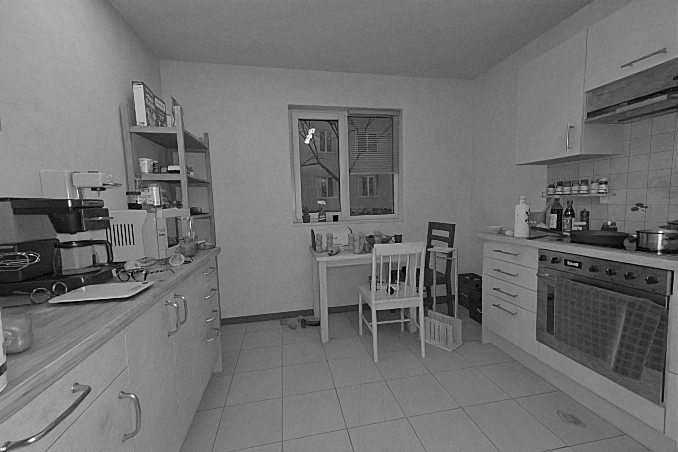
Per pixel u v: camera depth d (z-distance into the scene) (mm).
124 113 1872
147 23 2079
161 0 1854
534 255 1837
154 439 1018
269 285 2931
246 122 2759
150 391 1000
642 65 1479
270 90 2778
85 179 1203
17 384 482
